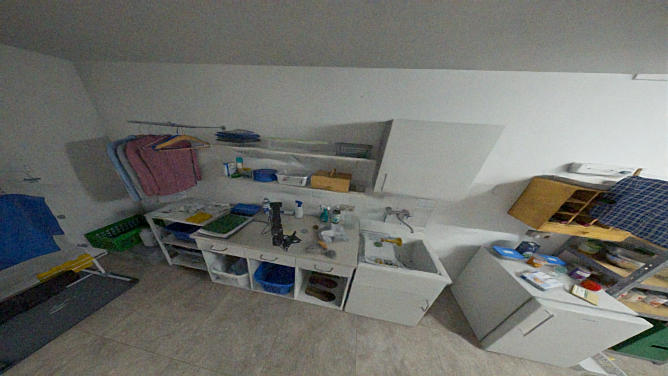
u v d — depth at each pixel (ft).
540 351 3.984
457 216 4.936
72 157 5.251
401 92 3.834
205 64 4.302
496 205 4.593
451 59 3.047
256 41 2.917
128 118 5.430
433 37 2.413
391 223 5.403
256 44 3.028
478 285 4.898
